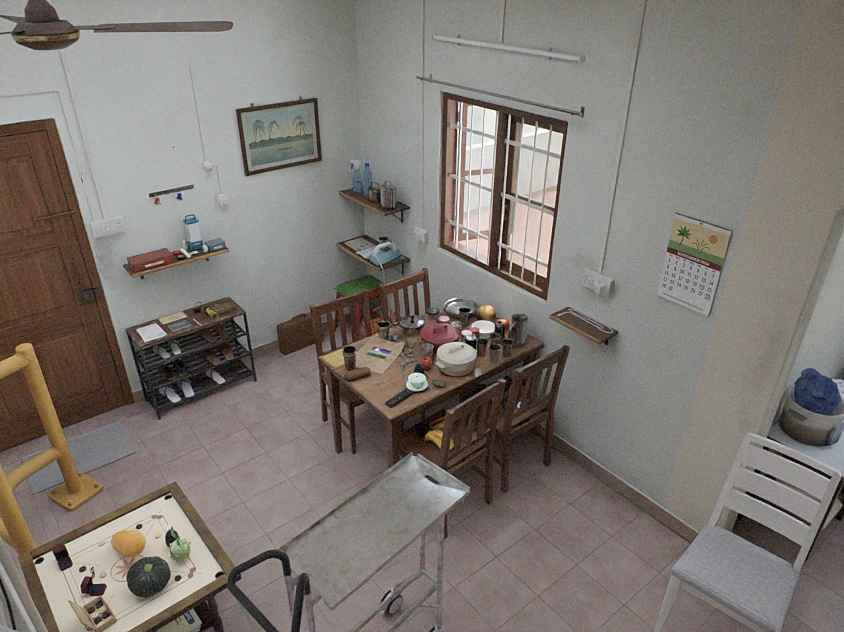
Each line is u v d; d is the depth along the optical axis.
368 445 4.213
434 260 4.635
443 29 3.806
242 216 4.540
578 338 3.727
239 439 4.260
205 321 4.403
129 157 3.899
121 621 2.576
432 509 2.555
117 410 4.524
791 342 2.729
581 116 3.214
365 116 4.754
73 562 2.824
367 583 3.293
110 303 4.192
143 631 2.521
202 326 4.350
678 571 2.789
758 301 2.783
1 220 3.607
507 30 3.420
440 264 4.591
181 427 4.365
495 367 3.703
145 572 2.663
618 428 3.698
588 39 3.044
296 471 4.000
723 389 3.061
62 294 3.983
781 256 2.642
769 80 2.464
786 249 2.617
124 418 4.447
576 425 3.979
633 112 2.977
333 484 3.904
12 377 3.994
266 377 4.879
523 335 3.839
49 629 2.526
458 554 3.453
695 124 2.757
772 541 3.529
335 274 5.288
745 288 2.812
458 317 4.163
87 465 4.026
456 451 3.333
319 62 4.433
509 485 3.900
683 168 2.867
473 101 3.841
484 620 3.112
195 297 4.565
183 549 2.786
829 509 3.201
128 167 3.919
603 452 3.862
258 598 3.214
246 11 3.985
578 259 3.534
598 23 2.974
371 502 2.587
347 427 4.089
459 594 3.238
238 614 3.136
